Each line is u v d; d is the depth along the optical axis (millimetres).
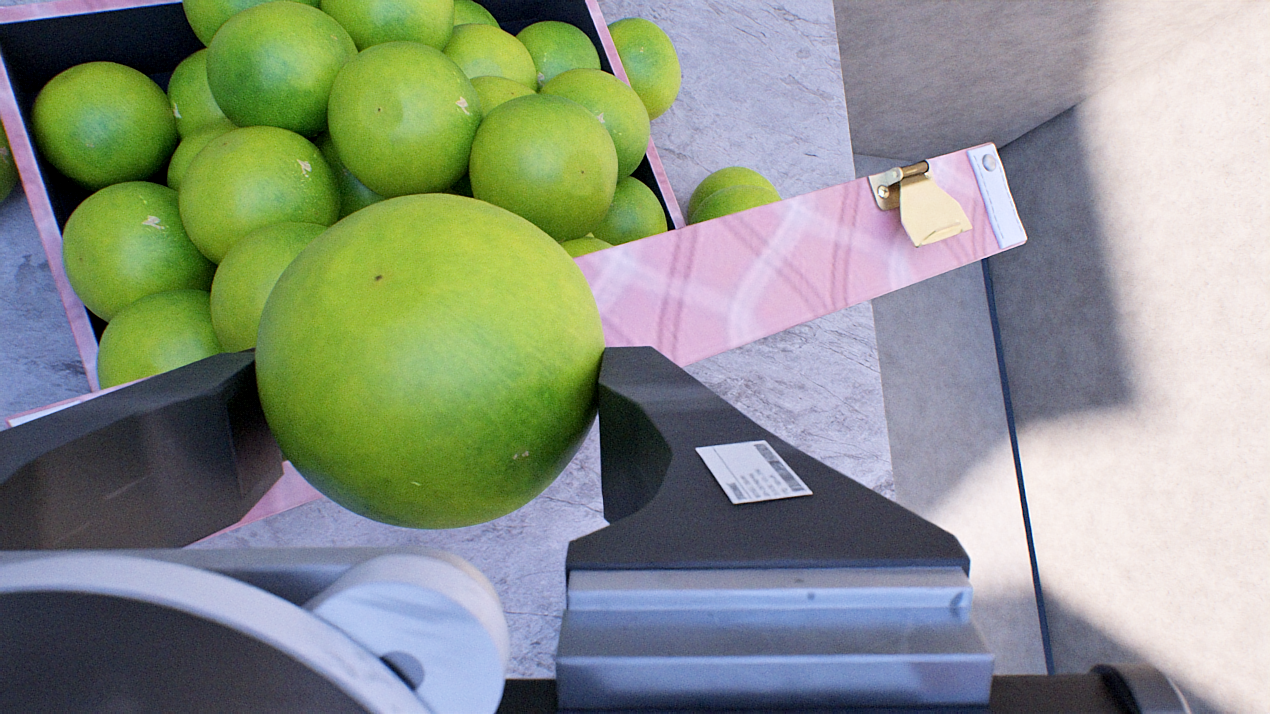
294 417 143
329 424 139
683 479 110
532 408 145
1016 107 1561
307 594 71
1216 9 1295
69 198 433
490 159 346
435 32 410
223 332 317
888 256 283
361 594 66
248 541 435
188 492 147
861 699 82
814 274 270
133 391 147
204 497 150
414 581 66
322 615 67
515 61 440
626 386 144
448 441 140
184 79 415
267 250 313
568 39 481
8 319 416
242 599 64
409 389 137
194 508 149
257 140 344
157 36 433
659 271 247
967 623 85
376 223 149
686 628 85
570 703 82
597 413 166
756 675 81
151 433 140
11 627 56
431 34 409
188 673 56
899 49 1341
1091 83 1493
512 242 151
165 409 142
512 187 345
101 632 57
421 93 340
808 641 83
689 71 603
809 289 268
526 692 85
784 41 642
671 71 530
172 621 59
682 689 82
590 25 506
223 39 353
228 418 152
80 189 436
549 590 488
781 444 120
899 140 1658
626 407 140
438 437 139
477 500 149
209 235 341
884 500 103
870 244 281
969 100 1522
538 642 480
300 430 143
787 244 267
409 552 72
